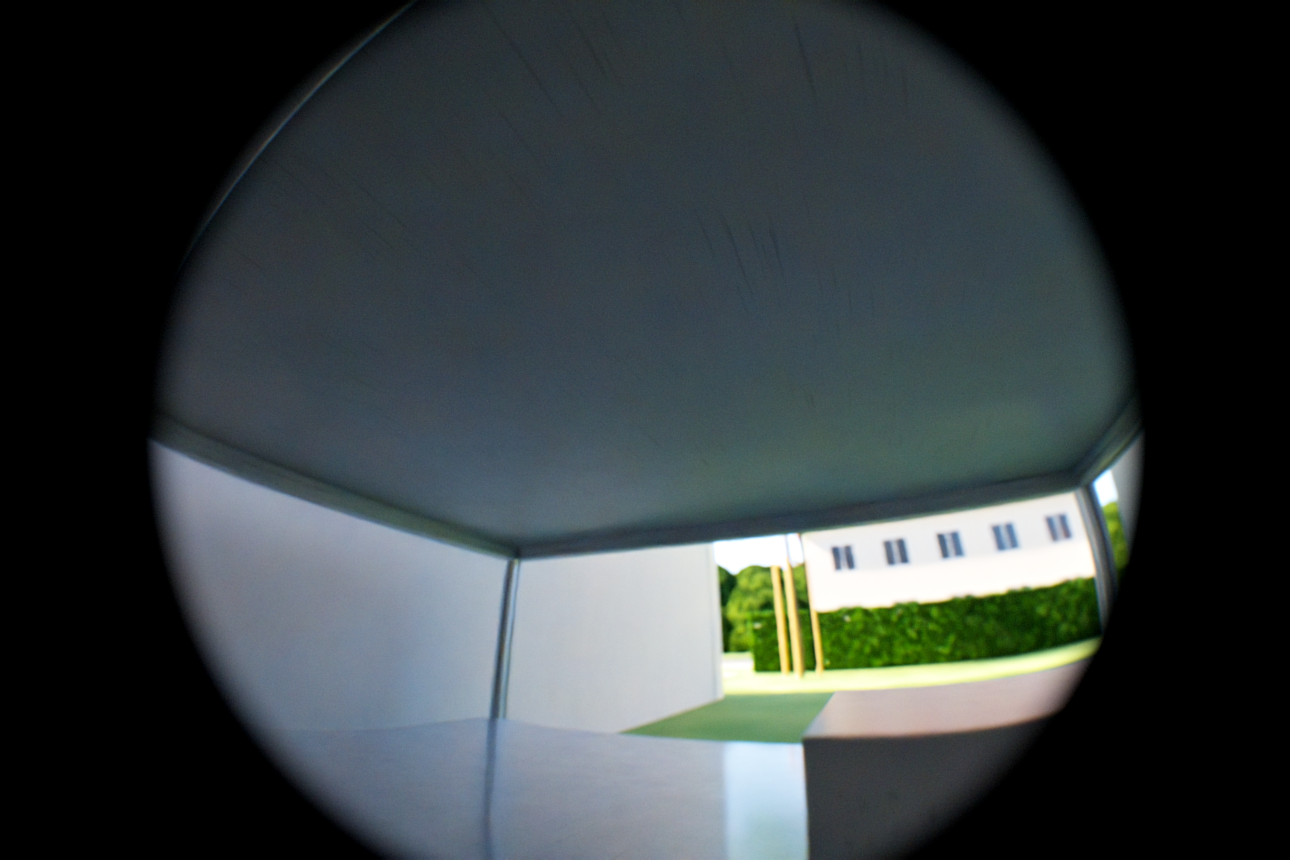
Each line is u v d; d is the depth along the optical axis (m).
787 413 0.668
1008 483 0.949
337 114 0.271
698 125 0.294
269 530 1.066
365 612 1.273
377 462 0.848
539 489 0.982
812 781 0.189
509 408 0.656
